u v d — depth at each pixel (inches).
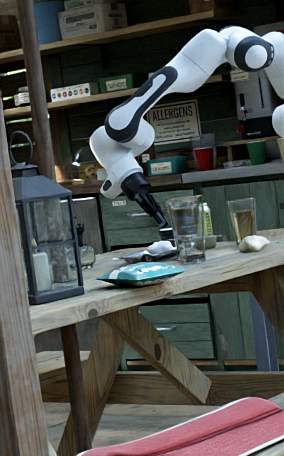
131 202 218.79
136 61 248.14
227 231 207.97
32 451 72.94
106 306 102.89
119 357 144.64
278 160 218.32
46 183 105.36
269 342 163.51
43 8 248.12
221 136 238.79
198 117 241.17
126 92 237.92
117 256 141.51
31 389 73.21
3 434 72.47
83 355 153.03
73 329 120.47
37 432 73.37
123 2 248.24
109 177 146.07
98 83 254.30
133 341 127.95
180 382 133.12
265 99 213.79
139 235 218.67
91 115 256.43
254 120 214.68
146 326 129.18
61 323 98.59
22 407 72.55
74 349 120.48
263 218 203.62
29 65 118.82
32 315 96.69
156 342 130.29
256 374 134.75
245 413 100.45
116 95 239.38
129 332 127.01
